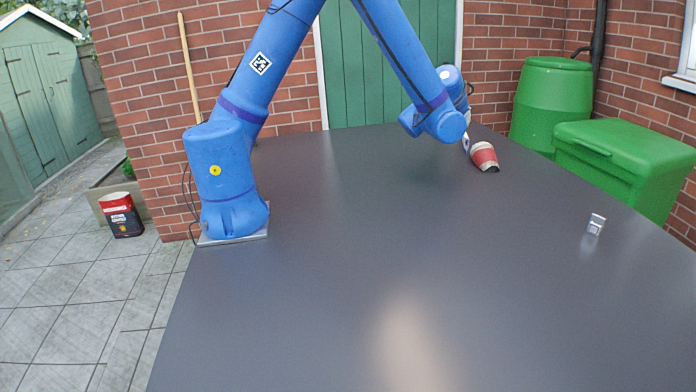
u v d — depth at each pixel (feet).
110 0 4.733
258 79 2.751
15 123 10.479
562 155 4.017
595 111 5.881
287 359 1.677
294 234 2.766
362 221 2.860
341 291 2.116
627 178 3.000
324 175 3.822
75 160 14.486
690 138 3.823
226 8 5.198
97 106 16.973
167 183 6.569
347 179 3.669
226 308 2.046
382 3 2.255
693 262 1.811
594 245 2.214
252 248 2.629
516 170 3.524
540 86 5.303
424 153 4.197
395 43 2.433
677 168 2.869
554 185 3.130
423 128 3.142
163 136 6.089
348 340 1.762
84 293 5.733
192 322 1.947
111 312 5.273
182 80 5.657
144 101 5.704
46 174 12.311
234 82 2.811
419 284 2.104
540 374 1.408
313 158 4.357
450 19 5.927
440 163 3.863
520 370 1.452
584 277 1.942
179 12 5.085
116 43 5.109
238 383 1.555
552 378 1.372
